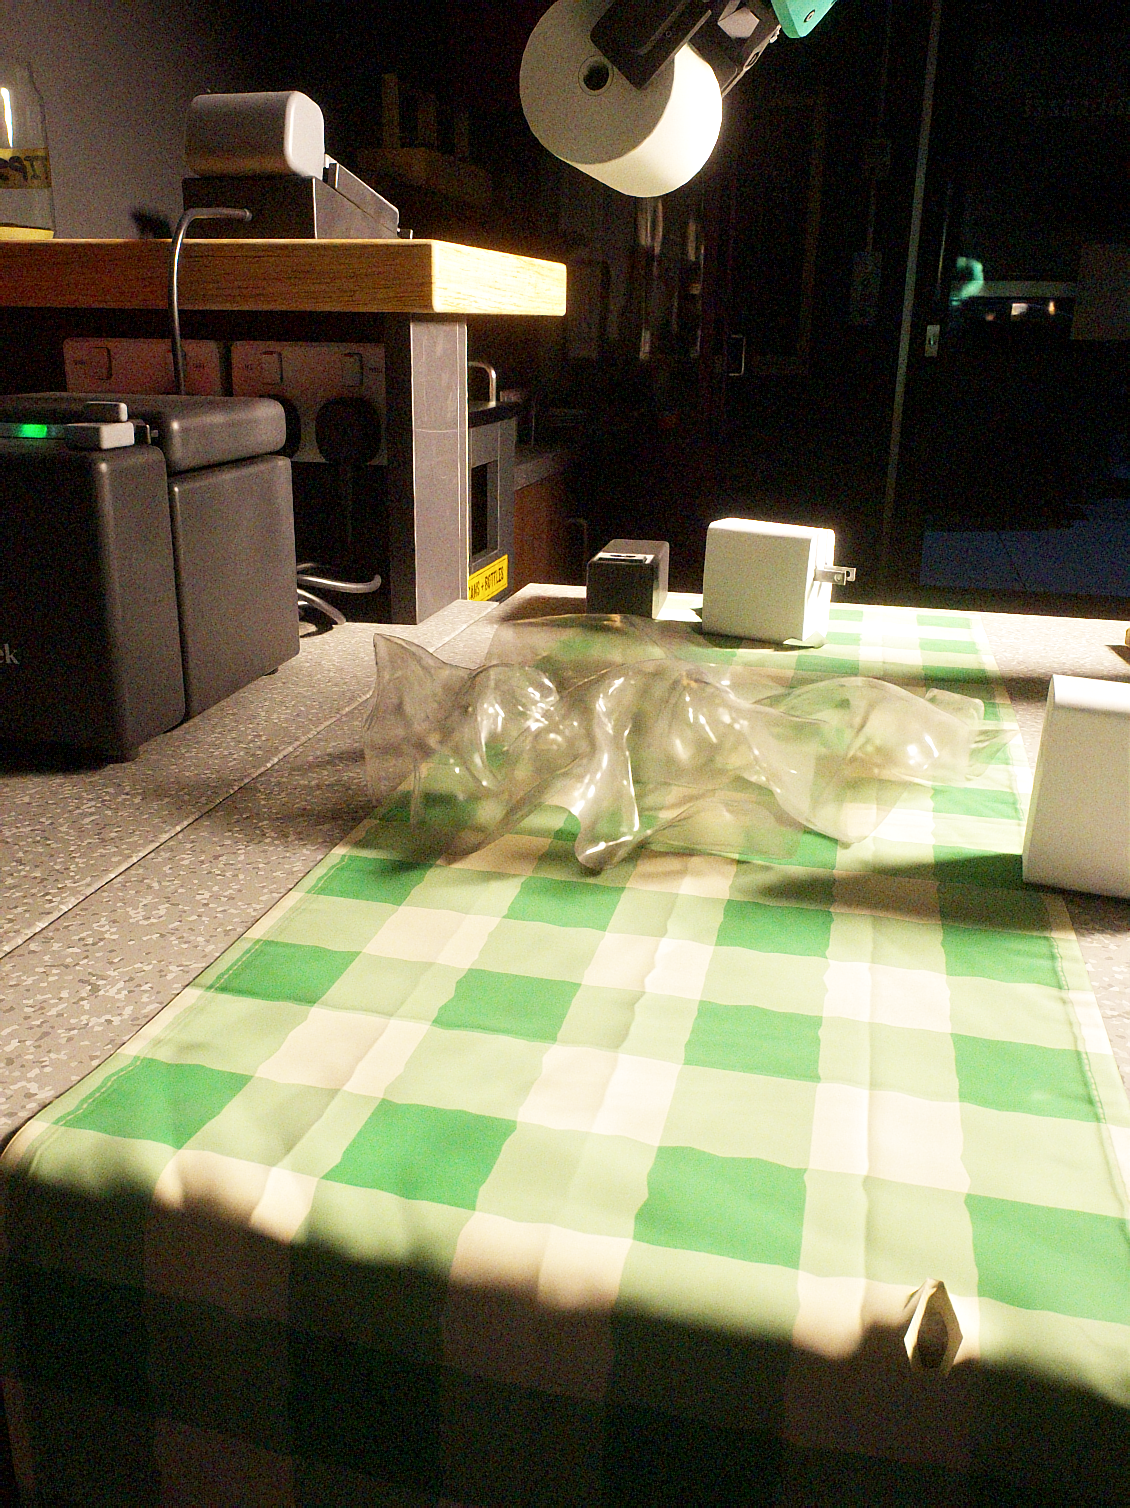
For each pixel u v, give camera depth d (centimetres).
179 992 37.2
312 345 82.6
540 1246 27.1
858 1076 33.2
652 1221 27.8
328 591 91.8
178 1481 30.2
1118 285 416.5
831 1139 30.8
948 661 75.0
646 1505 26.7
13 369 93.1
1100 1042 35.2
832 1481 25.3
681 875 45.3
